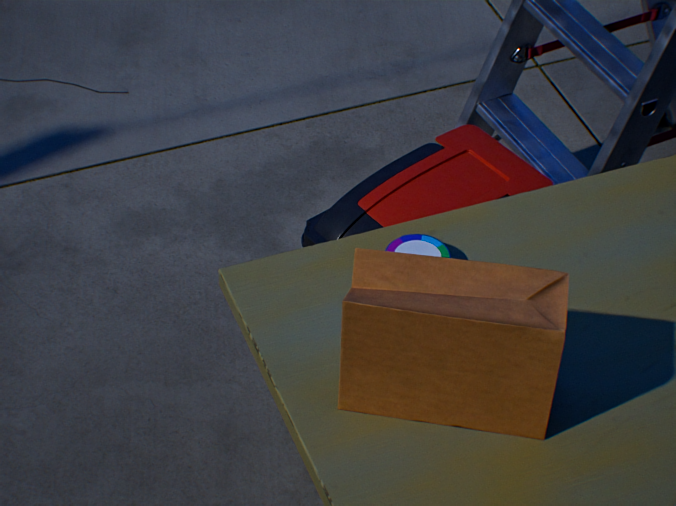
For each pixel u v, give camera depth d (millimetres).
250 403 3183
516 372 2078
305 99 3890
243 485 3035
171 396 3191
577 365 2253
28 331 3309
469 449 2138
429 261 2095
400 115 3855
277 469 3065
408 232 2443
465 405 2135
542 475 2110
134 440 3107
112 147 3741
